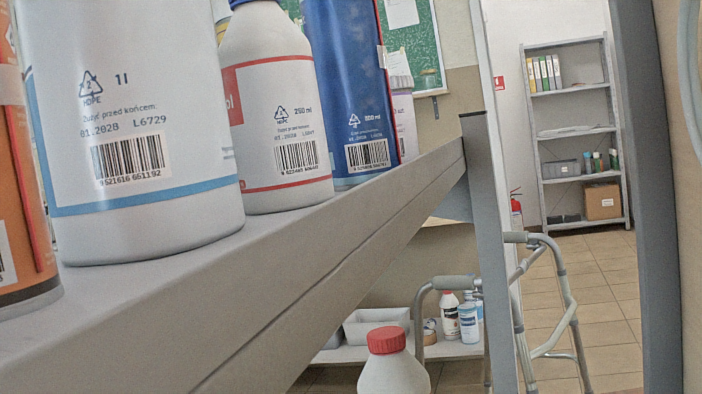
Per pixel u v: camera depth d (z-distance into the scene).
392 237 0.254
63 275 0.240
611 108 5.193
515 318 1.418
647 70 0.425
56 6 0.232
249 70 0.337
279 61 0.338
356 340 2.673
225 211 0.276
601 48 5.128
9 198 0.173
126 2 0.232
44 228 0.189
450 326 2.545
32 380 0.064
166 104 0.244
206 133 0.267
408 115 0.525
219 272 0.111
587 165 5.101
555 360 2.711
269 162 0.343
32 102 0.249
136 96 0.236
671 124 0.419
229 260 0.116
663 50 0.409
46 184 0.255
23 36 0.244
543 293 3.751
